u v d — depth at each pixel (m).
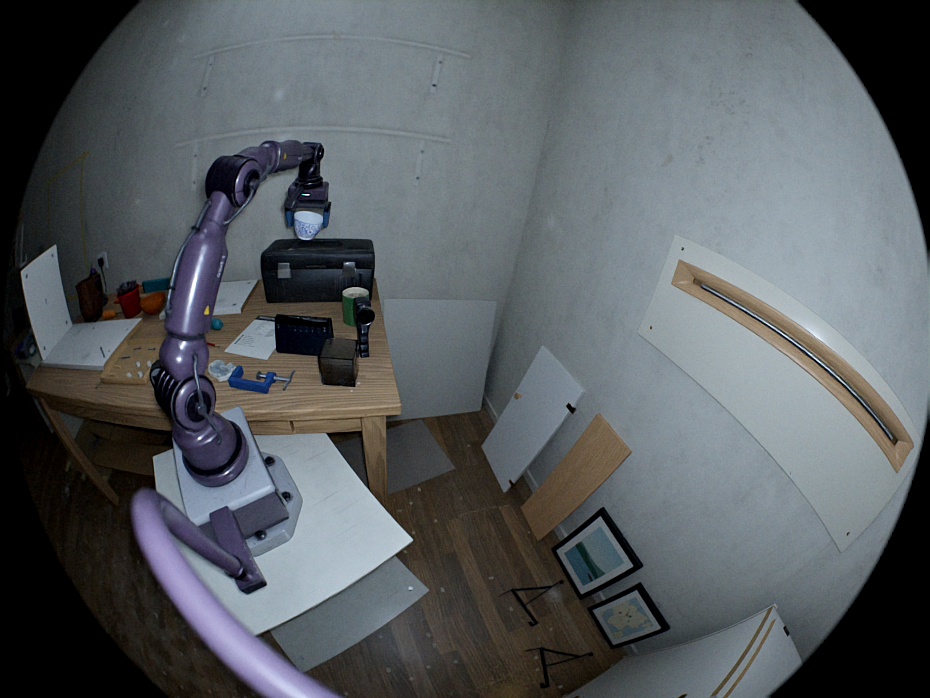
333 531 0.435
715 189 0.473
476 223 1.224
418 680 0.448
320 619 0.560
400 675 0.455
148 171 0.510
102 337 0.389
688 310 0.585
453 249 1.255
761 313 0.386
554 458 1.130
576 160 0.933
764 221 0.368
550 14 0.714
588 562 0.809
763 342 0.394
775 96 0.205
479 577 0.855
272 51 0.520
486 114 0.964
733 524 0.398
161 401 0.220
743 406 0.434
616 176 0.775
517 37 0.776
